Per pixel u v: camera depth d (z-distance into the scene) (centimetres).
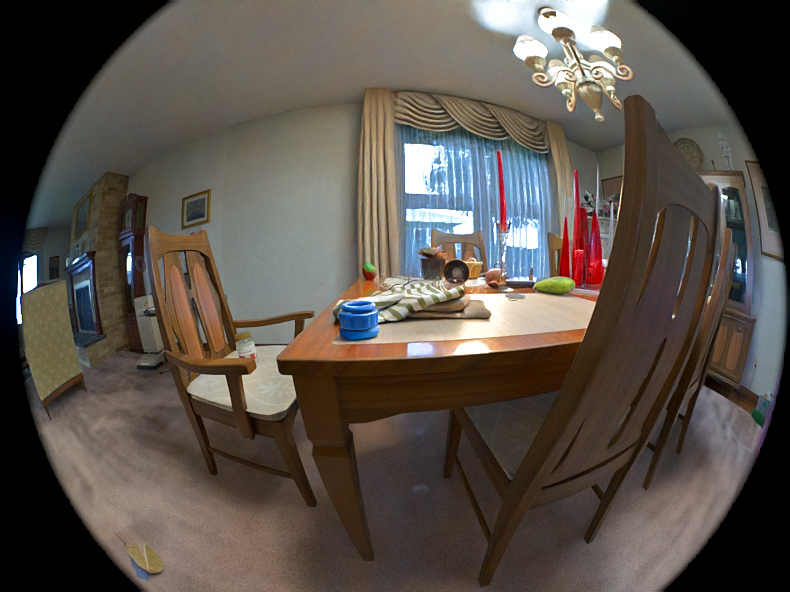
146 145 109.3
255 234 192.2
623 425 29.7
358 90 154.5
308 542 48.2
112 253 141.0
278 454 89.1
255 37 59.1
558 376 32.3
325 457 31.1
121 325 164.4
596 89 48.2
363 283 104.6
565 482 31.3
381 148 166.3
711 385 68.4
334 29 74.1
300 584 30.8
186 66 50.4
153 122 84.9
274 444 95.3
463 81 139.1
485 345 30.0
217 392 57.7
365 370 27.0
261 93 127.0
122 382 103.5
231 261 193.8
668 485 33.0
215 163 168.4
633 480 48.8
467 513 62.2
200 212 176.5
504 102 161.4
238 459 62.4
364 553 42.1
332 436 30.4
